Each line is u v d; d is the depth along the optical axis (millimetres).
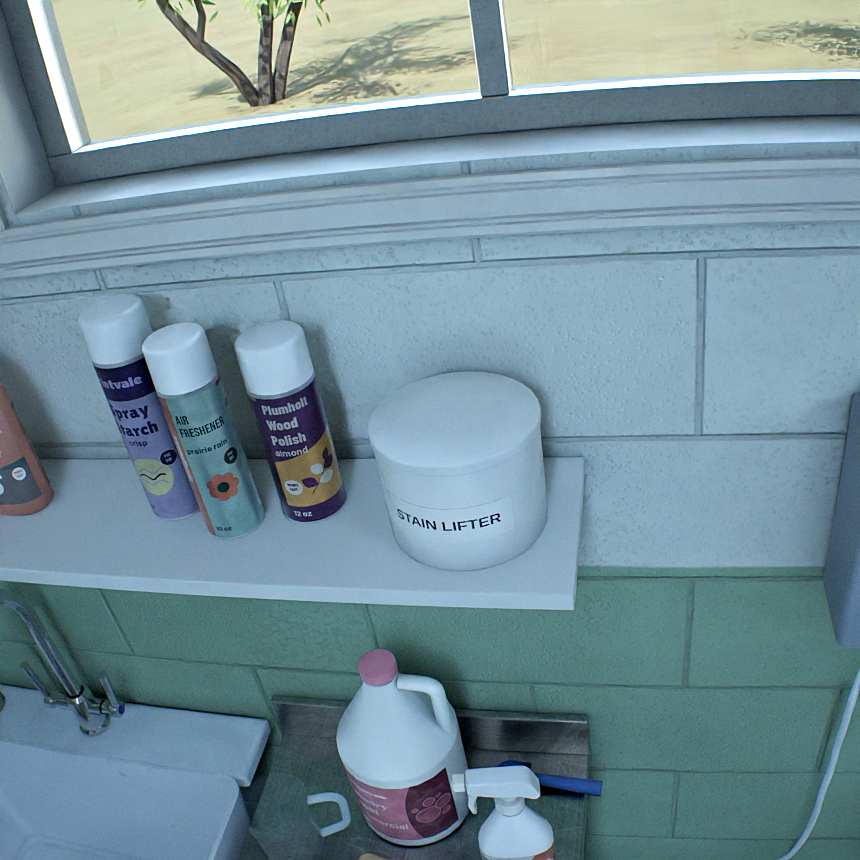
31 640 1284
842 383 778
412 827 1036
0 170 810
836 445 818
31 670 1236
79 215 823
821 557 901
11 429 876
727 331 771
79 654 1276
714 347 783
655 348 795
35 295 890
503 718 1137
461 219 744
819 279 725
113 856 1400
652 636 1016
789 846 1248
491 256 773
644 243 738
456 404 764
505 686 1119
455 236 756
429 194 735
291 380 762
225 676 1226
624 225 721
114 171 879
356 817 1119
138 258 827
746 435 831
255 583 786
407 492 728
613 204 709
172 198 795
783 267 725
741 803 1194
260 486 915
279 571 795
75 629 1237
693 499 887
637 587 974
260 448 955
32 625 1146
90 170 883
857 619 797
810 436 817
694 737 1117
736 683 1040
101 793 1285
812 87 707
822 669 1001
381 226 764
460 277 790
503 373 842
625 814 1257
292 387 766
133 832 1337
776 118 728
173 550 843
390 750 974
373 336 844
